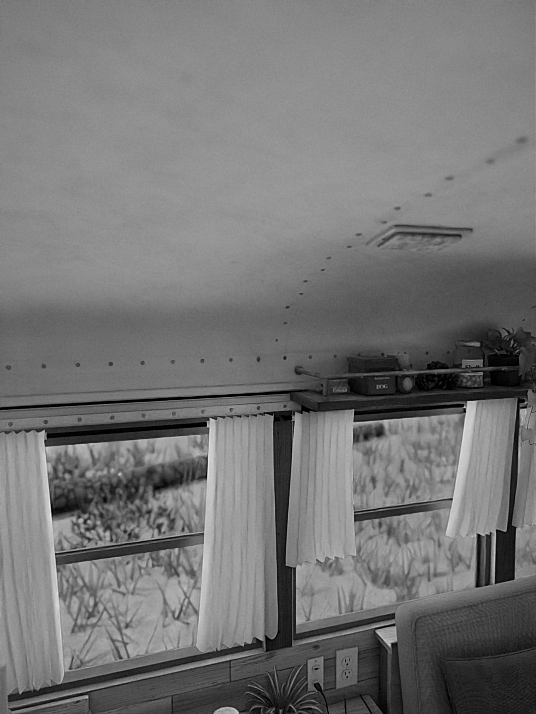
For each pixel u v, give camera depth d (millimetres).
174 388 1336
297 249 1033
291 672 1440
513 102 517
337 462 1461
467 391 1432
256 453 1352
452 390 1452
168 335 1307
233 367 1384
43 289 1083
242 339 1376
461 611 1454
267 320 1356
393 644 1487
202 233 914
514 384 1519
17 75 441
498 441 1614
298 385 1441
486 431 1599
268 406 1423
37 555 1214
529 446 1655
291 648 1496
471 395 1413
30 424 1236
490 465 1616
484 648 1449
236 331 1357
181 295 1194
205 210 814
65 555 1327
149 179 689
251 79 459
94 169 649
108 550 1360
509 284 1400
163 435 1366
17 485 1197
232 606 1397
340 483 1465
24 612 1232
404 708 1444
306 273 1171
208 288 1181
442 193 798
